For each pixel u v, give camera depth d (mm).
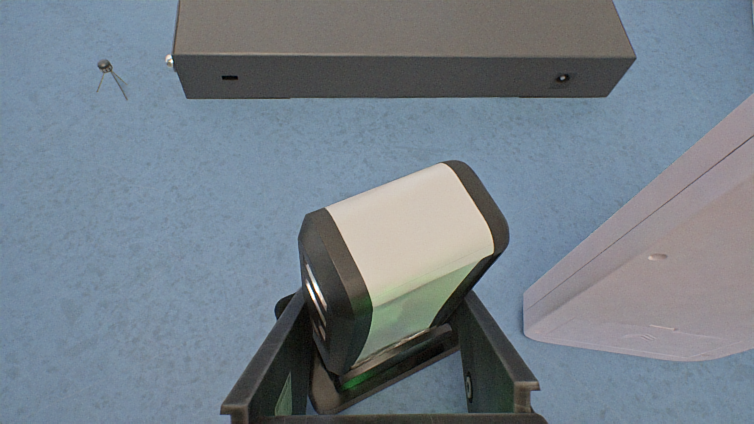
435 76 227
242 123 223
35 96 219
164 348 176
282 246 198
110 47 236
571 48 225
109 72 229
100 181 204
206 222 200
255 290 189
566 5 238
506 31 226
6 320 176
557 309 156
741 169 88
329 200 210
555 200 221
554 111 244
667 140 243
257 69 213
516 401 91
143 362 174
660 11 287
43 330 175
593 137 239
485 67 224
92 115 218
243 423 84
